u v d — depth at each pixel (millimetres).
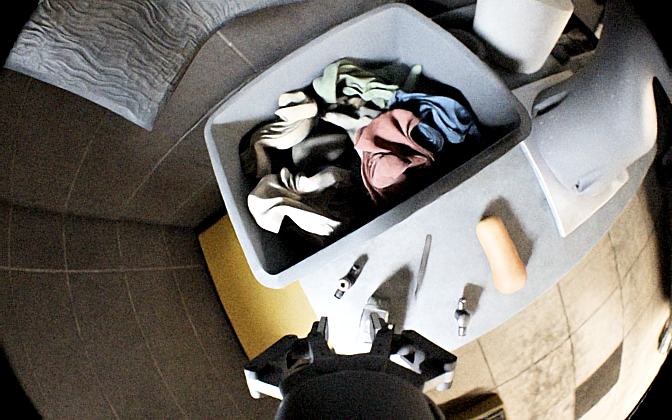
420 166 310
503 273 280
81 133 240
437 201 369
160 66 145
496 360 951
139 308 462
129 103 142
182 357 498
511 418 802
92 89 101
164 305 552
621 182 228
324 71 358
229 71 357
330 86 328
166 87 163
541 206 310
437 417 720
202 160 548
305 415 60
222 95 402
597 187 229
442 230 361
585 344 727
